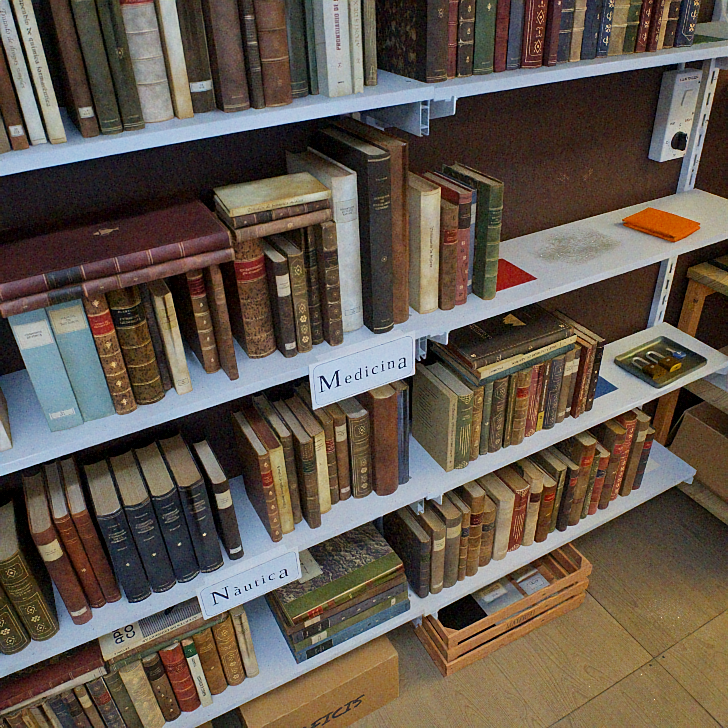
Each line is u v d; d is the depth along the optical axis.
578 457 1.671
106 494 1.080
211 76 0.840
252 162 1.124
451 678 1.793
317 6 0.841
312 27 0.862
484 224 1.160
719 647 1.824
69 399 0.927
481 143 1.331
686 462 2.114
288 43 0.857
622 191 1.597
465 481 1.420
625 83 1.437
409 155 1.265
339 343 1.103
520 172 1.416
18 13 0.680
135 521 1.072
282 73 0.841
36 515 1.032
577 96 1.391
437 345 1.431
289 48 0.861
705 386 1.984
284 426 1.205
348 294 1.100
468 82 0.965
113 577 1.137
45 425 0.957
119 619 1.131
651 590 1.995
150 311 0.943
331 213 1.028
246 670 1.431
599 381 1.677
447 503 1.556
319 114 0.869
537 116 1.366
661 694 1.722
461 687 1.770
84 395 0.937
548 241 1.442
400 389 1.245
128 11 0.747
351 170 1.015
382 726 1.690
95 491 1.087
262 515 1.276
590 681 1.764
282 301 1.022
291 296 1.037
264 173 1.144
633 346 1.806
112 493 1.081
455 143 1.302
